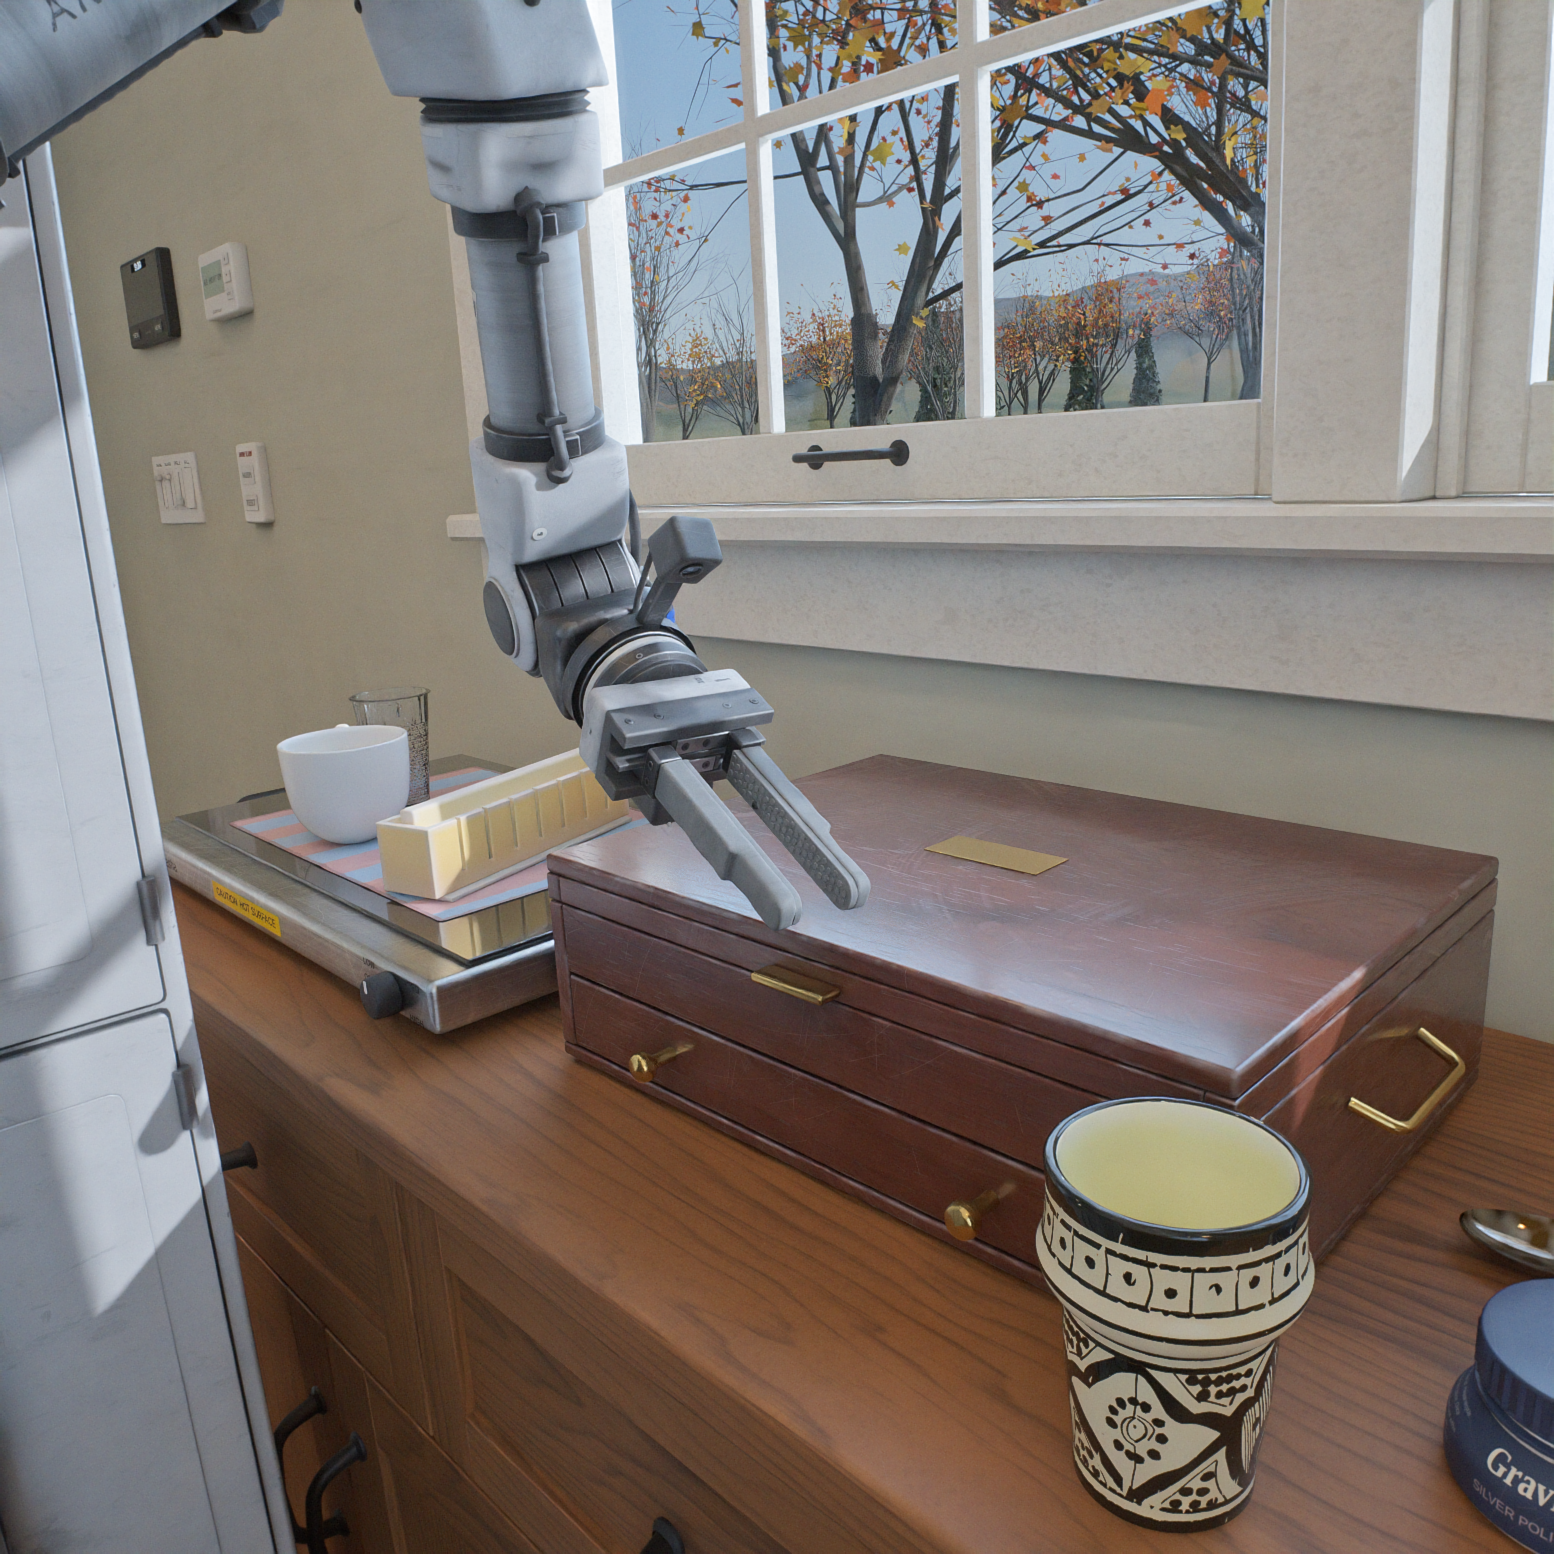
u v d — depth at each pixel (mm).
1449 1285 485
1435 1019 560
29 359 528
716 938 594
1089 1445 390
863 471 1052
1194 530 738
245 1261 948
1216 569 763
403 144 1361
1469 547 630
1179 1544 376
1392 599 690
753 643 1109
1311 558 719
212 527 1994
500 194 525
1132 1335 354
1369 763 735
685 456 1213
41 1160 577
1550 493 689
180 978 613
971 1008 488
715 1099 621
